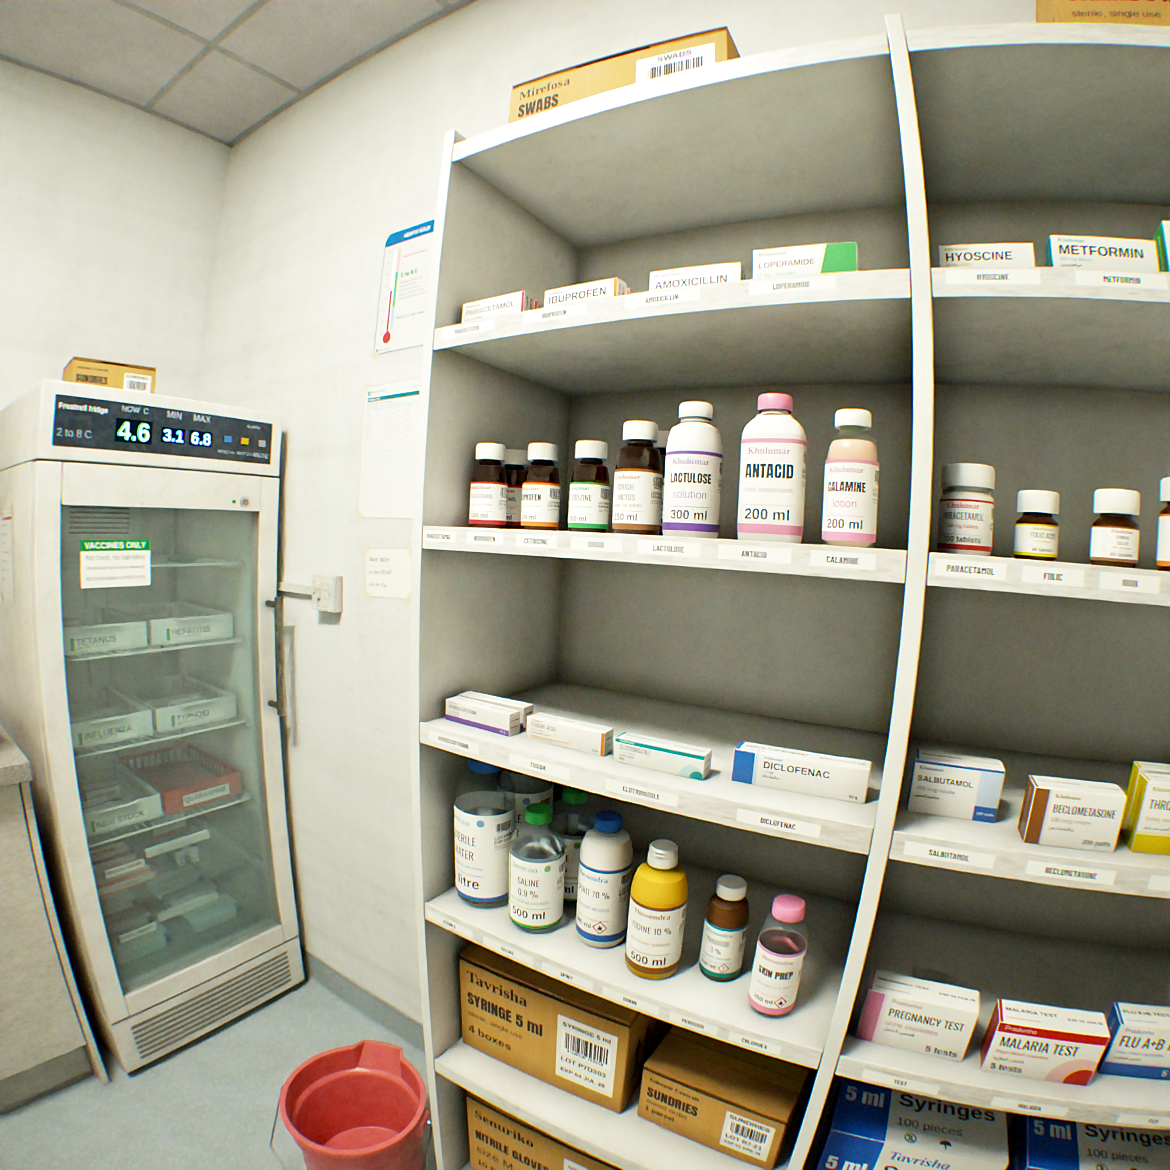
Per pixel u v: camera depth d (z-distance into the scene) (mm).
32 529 990
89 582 1096
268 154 1592
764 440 613
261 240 1595
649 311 628
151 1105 1048
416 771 829
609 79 701
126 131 1394
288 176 1531
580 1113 784
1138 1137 481
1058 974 637
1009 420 744
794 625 914
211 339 1738
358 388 1376
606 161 764
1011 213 709
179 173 1585
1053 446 716
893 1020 562
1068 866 445
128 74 1237
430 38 1246
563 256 1020
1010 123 543
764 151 706
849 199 794
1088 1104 417
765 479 615
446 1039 900
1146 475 654
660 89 602
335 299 1416
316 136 1467
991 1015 586
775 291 557
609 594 1066
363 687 1409
